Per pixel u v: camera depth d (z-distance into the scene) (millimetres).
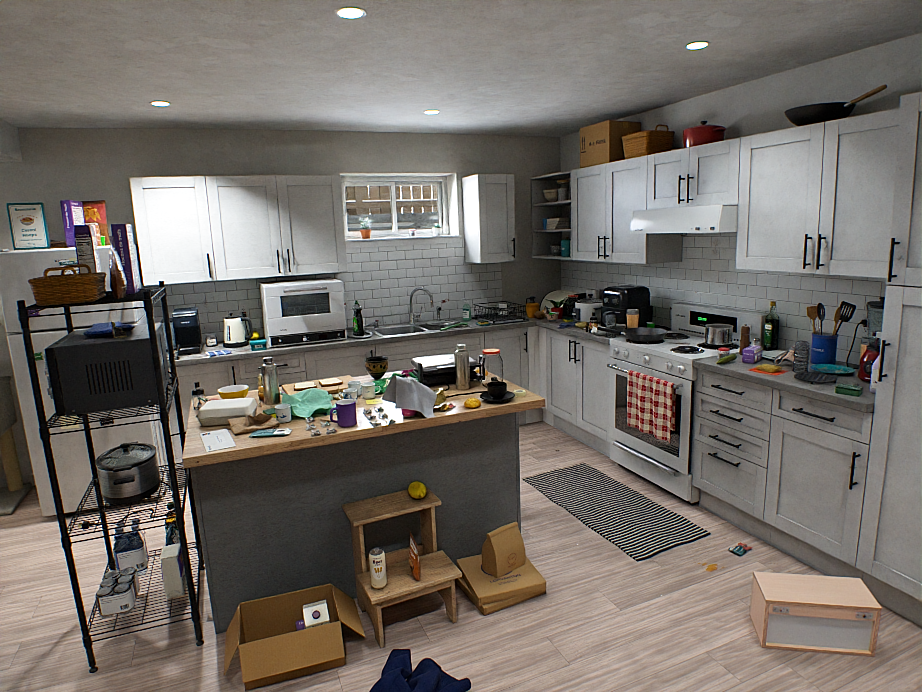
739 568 2791
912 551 2261
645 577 2761
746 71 3162
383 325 4917
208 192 3957
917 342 2171
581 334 4218
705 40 2602
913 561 2260
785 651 2222
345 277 4744
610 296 4175
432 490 2763
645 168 3833
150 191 3825
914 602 2322
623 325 4076
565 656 2267
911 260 2159
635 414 3659
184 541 2311
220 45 2411
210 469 2351
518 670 2204
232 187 4018
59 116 3503
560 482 3839
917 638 2236
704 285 3895
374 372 3046
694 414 3319
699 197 3432
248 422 2395
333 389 2833
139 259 3989
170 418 3869
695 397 3298
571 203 4677
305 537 2555
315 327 4161
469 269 5158
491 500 2901
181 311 3966
